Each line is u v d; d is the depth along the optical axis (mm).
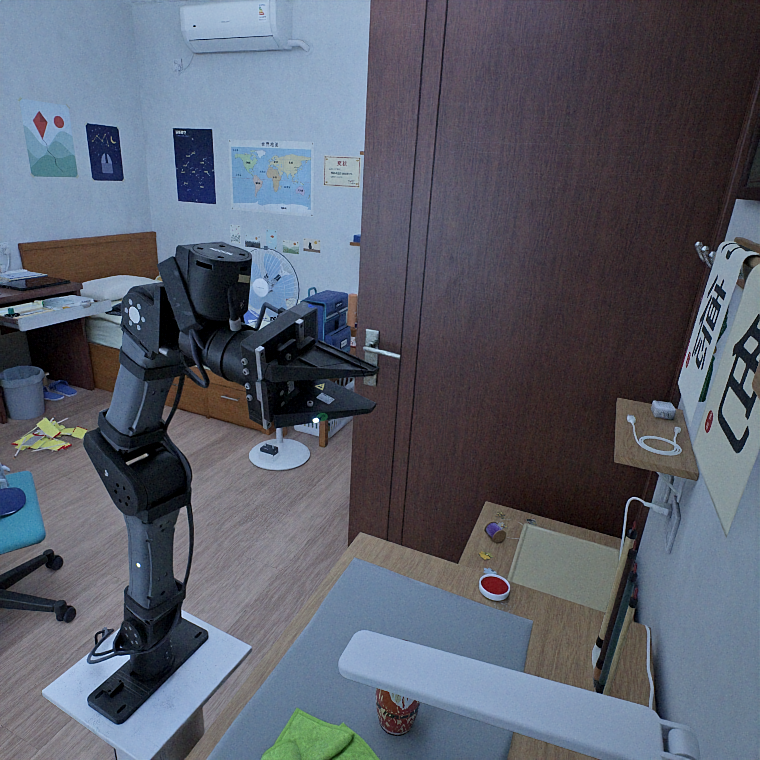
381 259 1599
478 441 1637
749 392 448
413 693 460
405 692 463
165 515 713
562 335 1431
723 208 1137
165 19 4005
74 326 3562
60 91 3715
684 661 807
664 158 1214
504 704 439
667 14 1136
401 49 1395
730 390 496
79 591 1979
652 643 1043
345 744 739
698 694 713
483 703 442
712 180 1187
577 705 433
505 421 1578
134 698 806
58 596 1951
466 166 1411
